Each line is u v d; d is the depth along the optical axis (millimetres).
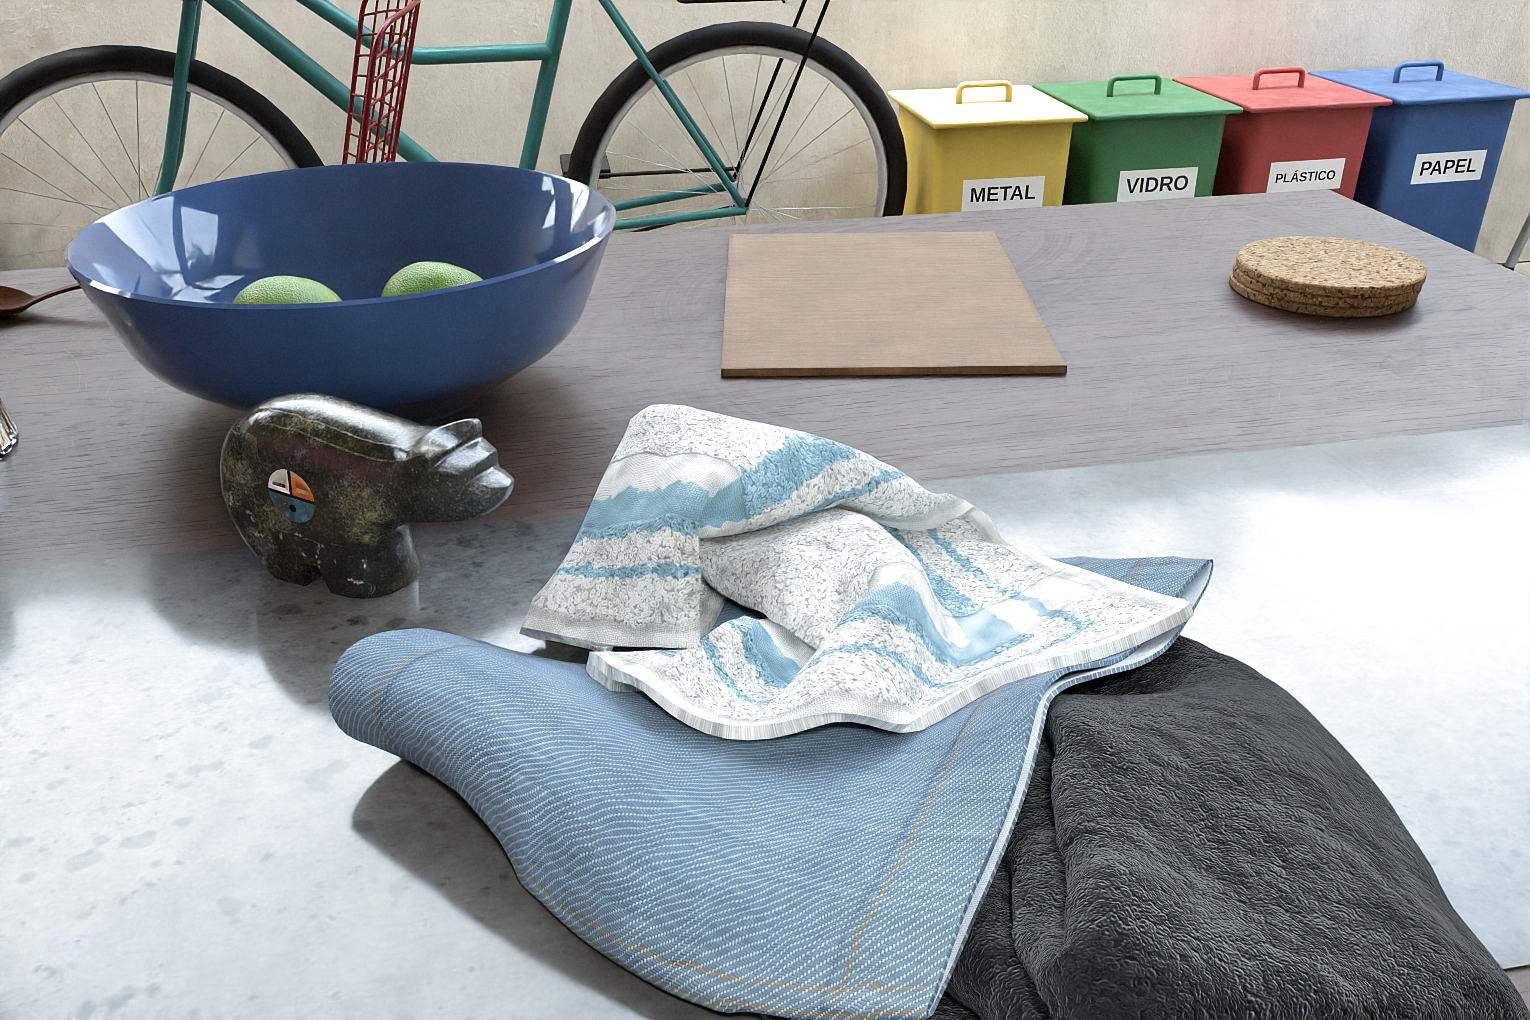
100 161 2661
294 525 493
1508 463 588
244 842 381
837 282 805
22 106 2331
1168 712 359
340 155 2740
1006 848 332
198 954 344
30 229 2691
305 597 498
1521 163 3249
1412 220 2869
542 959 341
